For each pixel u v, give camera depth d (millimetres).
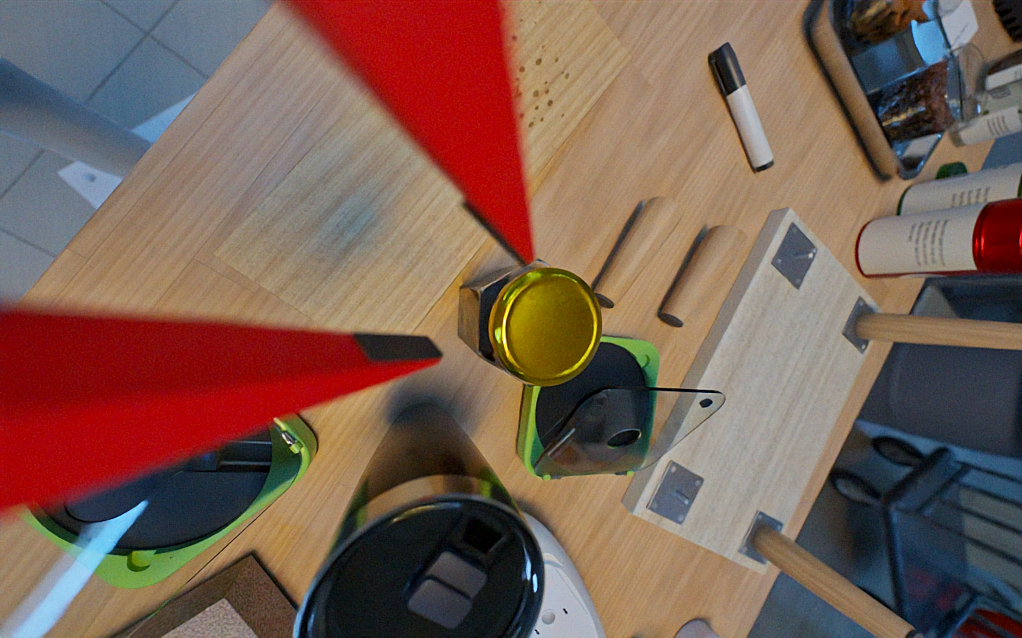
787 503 355
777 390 335
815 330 346
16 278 777
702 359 312
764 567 351
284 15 197
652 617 331
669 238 299
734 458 323
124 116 812
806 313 339
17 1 741
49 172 779
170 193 188
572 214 267
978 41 427
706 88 298
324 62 206
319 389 58
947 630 1678
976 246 301
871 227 375
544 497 281
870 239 370
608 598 311
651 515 296
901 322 329
